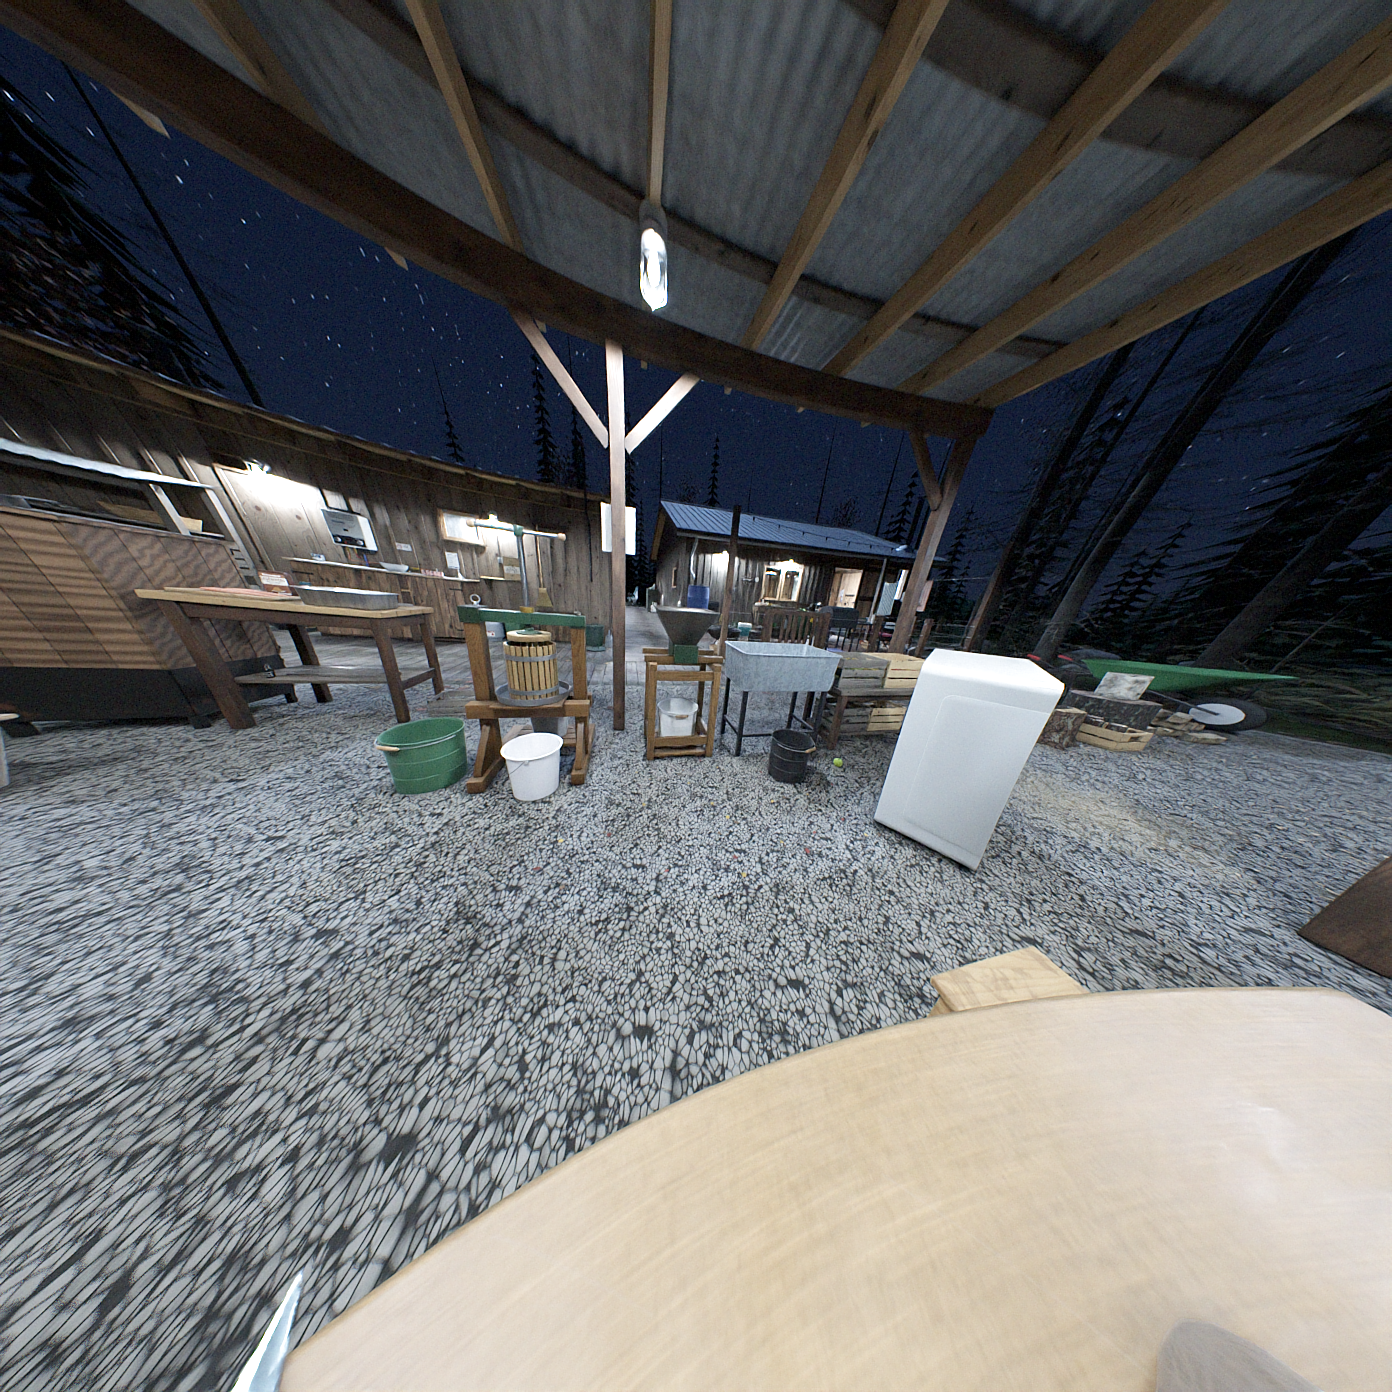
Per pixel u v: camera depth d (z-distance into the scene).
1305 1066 0.227
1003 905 1.244
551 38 1.154
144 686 1.929
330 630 4.296
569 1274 0.133
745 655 1.868
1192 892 1.478
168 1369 0.597
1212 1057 0.218
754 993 0.884
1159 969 1.152
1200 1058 0.216
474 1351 0.127
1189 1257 0.161
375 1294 0.134
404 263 1.785
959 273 1.581
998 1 1.036
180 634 1.858
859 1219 0.145
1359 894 1.314
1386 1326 0.166
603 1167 0.147
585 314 1.610
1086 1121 0.181
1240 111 1.262
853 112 1.115
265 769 1.686
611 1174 0.145
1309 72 1.262
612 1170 0.146
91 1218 0.693
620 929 1.002
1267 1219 0.176
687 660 1.847
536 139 1.313
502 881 1.131
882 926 1.095
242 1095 0.764
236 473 4.178
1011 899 1.275
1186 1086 0.204
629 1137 0.152
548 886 1.120
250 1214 0.664
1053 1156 0.170
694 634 1.853
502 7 1.145
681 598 8.224
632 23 1.099
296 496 4.300
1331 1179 0.192
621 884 1.144
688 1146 0.151
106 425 3.986
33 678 1.865
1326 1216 0.182
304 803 1.469
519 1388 0.123
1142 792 2.204
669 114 1.208
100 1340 0.620
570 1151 0.672
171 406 3.874
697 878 1.191
